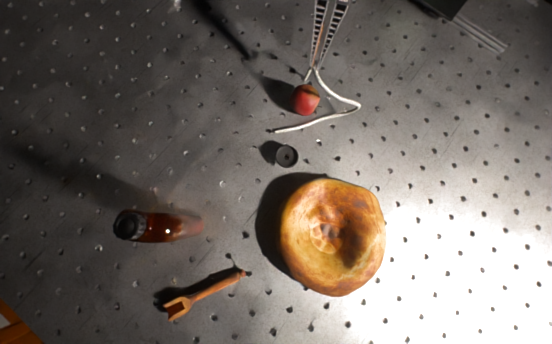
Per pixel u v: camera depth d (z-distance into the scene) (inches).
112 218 19.39
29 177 19.85
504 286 19.41
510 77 22.84
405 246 19.57
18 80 21.48
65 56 22.06
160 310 18.19
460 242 19.74
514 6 24.43
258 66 22.37
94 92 21.45
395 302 18.73
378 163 20.86
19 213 19.28
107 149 20.48
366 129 21.44
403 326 18.41
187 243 19.17
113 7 23.19
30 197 19.55
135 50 22.47
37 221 19.20
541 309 18.90
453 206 20.30
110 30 22.70
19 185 19.71
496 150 21.38
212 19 23.22
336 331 18.22
